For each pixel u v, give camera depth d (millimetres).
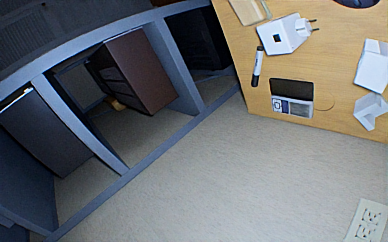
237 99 739
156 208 403
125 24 382
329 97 351
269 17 310
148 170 538
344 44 253
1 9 685
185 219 355
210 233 310
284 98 434
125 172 480
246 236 282
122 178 474
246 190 377
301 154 405
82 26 1224
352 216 229
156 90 563
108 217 407
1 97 227
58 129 370
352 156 336
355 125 340
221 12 385
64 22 1108
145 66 517
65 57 309
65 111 338
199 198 397
